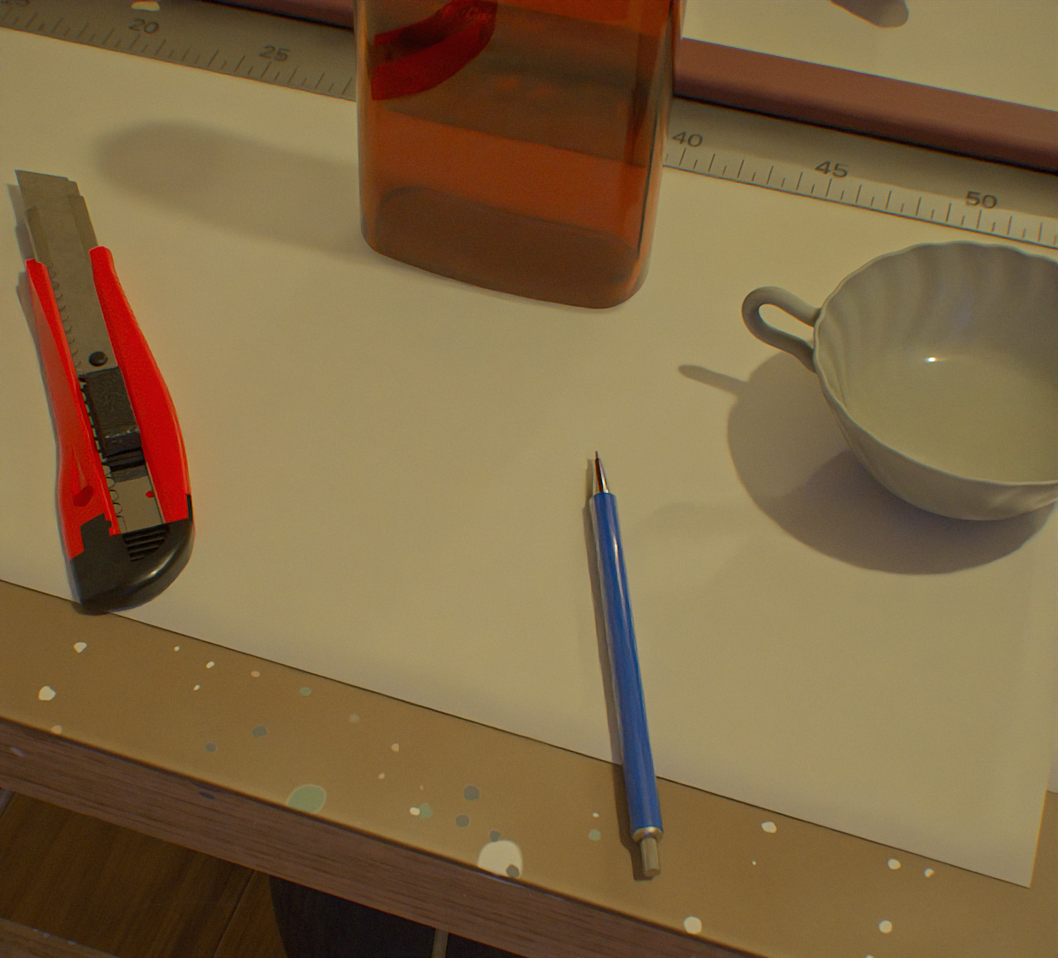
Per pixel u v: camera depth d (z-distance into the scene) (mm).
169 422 511
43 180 580
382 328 552
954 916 432
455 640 478
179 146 604
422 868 447
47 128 609
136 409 515
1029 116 607
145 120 613
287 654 474
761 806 449
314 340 548
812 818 447
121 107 617
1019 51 650
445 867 443
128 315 538
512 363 544
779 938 427
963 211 592
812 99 611
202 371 539
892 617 487
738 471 519
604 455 521
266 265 569
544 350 548
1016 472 509
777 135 614
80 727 459
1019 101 632
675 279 569
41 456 516
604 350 549
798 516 509
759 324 519
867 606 489
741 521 507
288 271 567
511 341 550
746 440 527
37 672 469
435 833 442
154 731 459
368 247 575
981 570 498
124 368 526
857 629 484
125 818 482
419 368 542
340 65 633
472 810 447
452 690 468
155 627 480
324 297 560
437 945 677
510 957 1024
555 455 521
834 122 613
